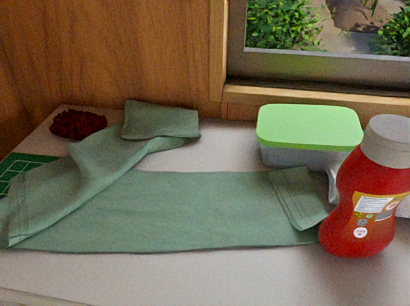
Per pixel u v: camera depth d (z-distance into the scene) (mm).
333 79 646
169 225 457
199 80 640
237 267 408
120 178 534
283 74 658
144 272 403
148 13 583
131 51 631
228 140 619
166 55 622
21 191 493
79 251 425
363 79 635
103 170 532
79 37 633
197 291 383
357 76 634
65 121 635
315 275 399
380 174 325
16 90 727
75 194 488
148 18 588
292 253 423
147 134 619
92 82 686
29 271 405
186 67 629
